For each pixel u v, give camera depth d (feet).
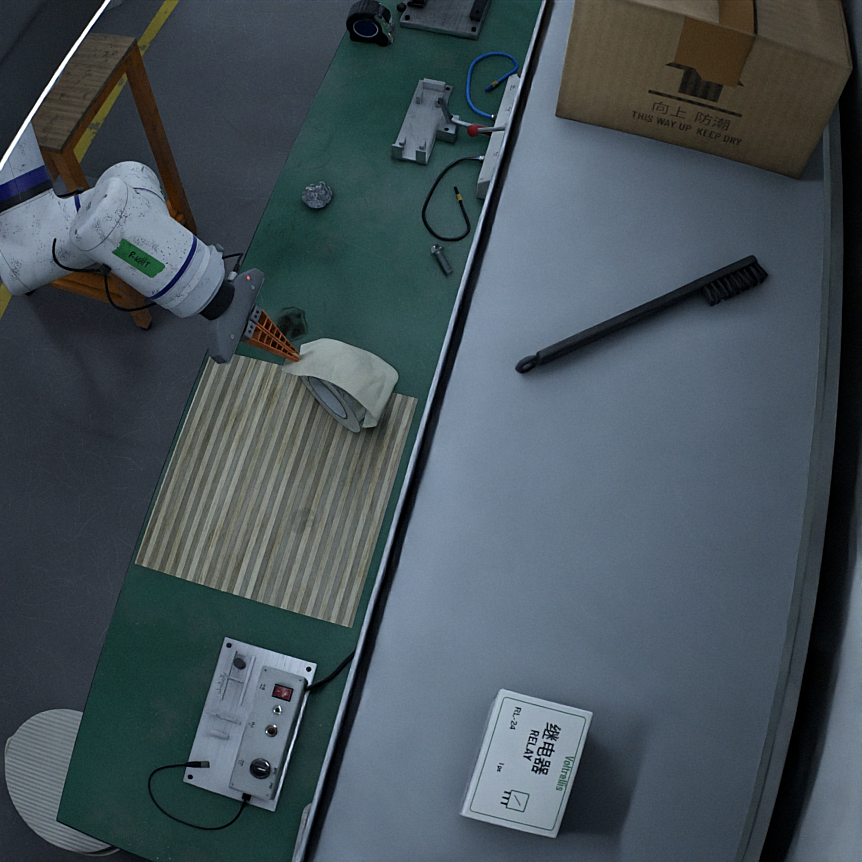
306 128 5.342
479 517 1.788
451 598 1.727
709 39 1.793
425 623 1.709
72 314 7.905
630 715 1.642
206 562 4.341
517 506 1.797
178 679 4.124
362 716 1.640
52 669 6.702
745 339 1.944
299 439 4.587
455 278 4.947
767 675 1.667
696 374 1.910
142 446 7.435
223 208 8.332
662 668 1.676
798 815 1.738
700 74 1.899
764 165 2.109
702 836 1.546
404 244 5.027
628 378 1.904
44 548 7.083
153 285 3.705
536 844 1.548
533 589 1.735
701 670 1.673
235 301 4.024
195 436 4.586
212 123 8.735
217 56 9.106
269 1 9.444
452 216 5.101
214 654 4.175
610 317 1.958
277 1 9.442
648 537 1.775
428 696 1.656
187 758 3.979
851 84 2.585
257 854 3.812
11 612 6.865
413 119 5.345
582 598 1.729
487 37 5.657
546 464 1.831
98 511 7.215
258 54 9.107
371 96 5.442
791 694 1.839
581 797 1.582
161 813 3.868
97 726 4.018
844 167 2.591
